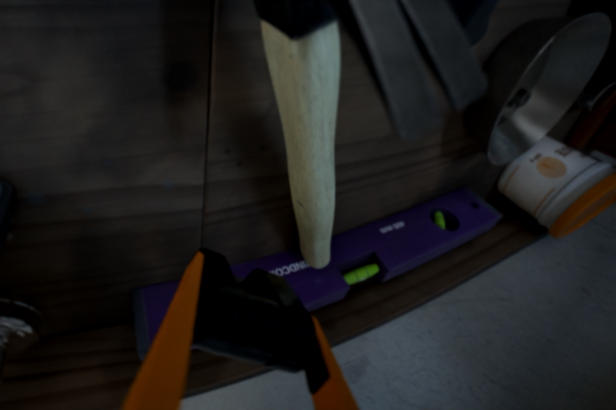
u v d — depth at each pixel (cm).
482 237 31.9
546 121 24.3
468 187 31.2
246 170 19.7
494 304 26.5
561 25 17.2
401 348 24.2
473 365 22.2
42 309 21.8
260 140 18.8
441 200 29.9
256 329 9.5
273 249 25.6
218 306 9.6
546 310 25.5
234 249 24.0
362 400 20.9
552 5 20.8
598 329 24.2
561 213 26.8
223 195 20.4
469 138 26.3
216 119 17.1
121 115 15.5
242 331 9.4
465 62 5.2
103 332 24.8
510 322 24.9
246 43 15.3
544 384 20.9
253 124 18.0
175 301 9.4
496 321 25.1
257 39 15.4
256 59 15.9
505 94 18.9
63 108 14.5
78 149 15.8
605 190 24.3
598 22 18.6
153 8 13.4
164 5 13.4
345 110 19.5
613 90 29.0
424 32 5.2
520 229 32.2
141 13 13.3
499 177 34.0
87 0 12.5
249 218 22.4
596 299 26.3
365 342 25.0
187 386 21.2
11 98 13.6
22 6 12.0
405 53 5.2
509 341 23.5
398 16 5.2
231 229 22.5
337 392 7.9
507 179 32.6
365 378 22.3
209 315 9.4
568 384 20.9
